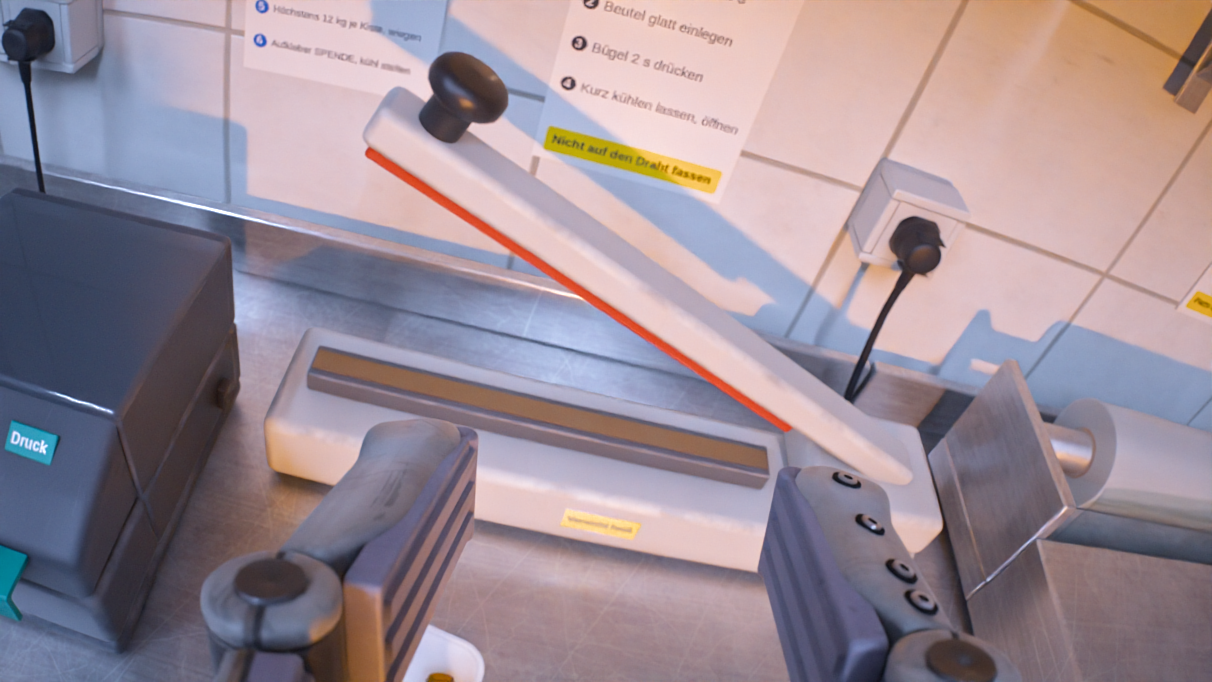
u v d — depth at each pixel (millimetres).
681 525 506
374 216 633
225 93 560
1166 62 491
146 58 538
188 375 426
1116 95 515
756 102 546
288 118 574
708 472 521
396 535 71
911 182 552
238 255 621
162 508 418
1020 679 57
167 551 444
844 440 489
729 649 506
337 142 588
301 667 53
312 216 636
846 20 503
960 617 571
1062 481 502
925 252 535
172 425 415
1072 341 680
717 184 594
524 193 392
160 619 412
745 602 537
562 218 402
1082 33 487
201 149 594
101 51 532
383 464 84
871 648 63
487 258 657
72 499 323
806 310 675
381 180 610
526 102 560
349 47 531
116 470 345
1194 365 690
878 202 560
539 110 564
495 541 521
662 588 528
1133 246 604
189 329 413
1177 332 663
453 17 518
